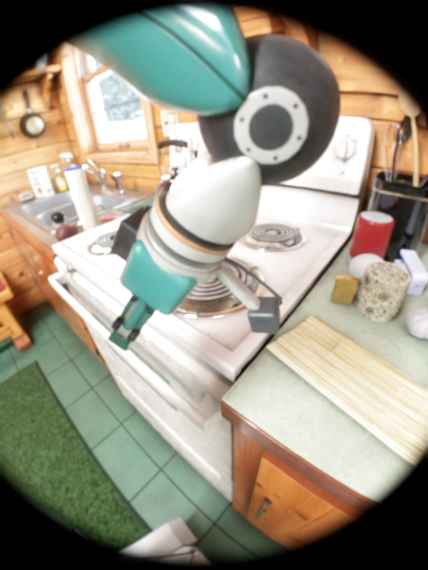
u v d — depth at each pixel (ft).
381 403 0.922
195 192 0.396
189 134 2.964
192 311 1.592
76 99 5.038
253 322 0.652
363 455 0.799
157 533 2.249
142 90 0.328
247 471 1.612
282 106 0.288
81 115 5.276
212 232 0.445
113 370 3.655
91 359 5.049
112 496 2.967
